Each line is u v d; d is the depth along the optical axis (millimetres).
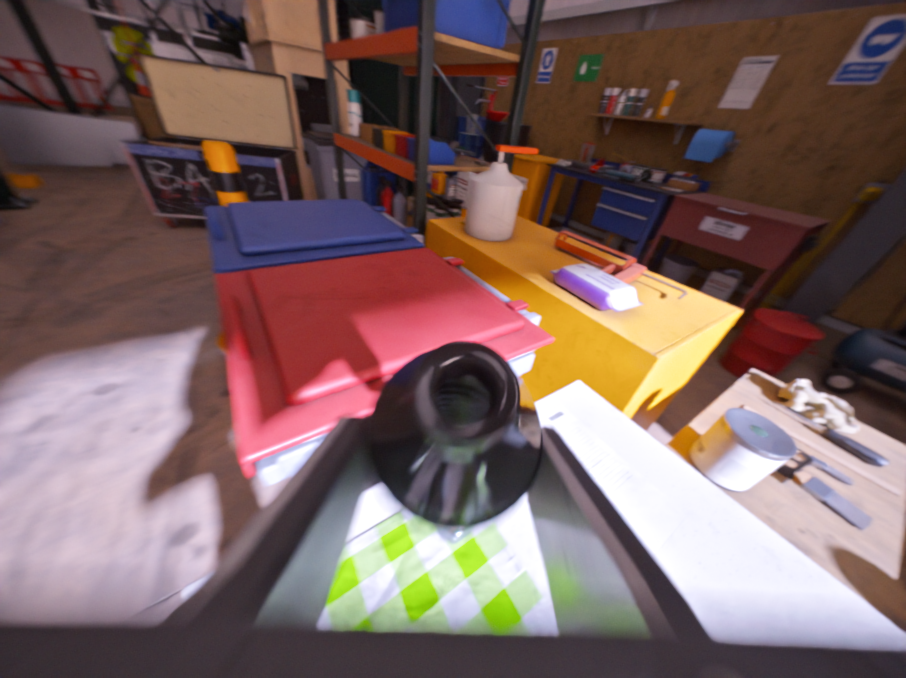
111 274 2261
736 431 585
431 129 4710
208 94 2981
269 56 3161
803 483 651
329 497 59
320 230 886
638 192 2581
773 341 1878
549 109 3678
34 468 1156
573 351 754
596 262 927
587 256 943
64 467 1169
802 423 811
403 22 1100
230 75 2939
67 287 2076
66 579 922
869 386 2163
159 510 1087
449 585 354
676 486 488
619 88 2923
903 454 763
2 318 1774
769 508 608
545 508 76
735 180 2519
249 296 616
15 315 1805
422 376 51
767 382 938
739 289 2688
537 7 1032
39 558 954
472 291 686
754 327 1957
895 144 1909
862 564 544
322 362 453
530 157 3407
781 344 1859
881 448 771
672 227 2383
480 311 620
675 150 2789
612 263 889
